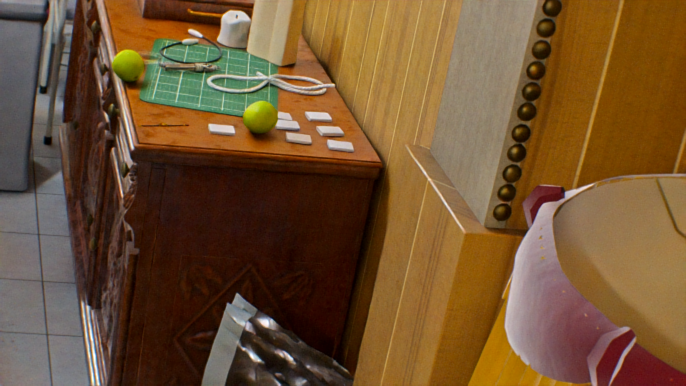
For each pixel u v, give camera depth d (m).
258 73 3.210
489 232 1.605
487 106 1.630
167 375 2.995
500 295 1.640
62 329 3.774
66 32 4.753
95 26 3.787
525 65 1.539
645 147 1.622
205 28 3.483
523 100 1.558
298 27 3.300
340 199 2.908
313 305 3.004
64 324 3.800
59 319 3.820
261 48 3.327
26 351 3.633
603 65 1.562
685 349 1.196
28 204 4.442
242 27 3.360
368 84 3.048
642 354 0.799
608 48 1.554
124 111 2.898
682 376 0.782
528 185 1.607
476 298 1.634
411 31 2.793
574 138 1.595
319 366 2.273
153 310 2.920
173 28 3.438
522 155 1.580
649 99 1.595
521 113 1.558
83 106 4.027
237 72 3.212
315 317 3.018
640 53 1.567
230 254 2.905
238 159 2.781
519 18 1.555
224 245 2.893
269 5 3.283
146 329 2.936
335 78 3.304
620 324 1.167
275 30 3.287
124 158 3.186
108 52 3.240
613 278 1.131
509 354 0.932
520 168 1.593
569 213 1.024
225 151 2.775
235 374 2.242
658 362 0.793
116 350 2.956
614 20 1.541
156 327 2.940
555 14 1.514
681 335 1.188
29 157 4.463
